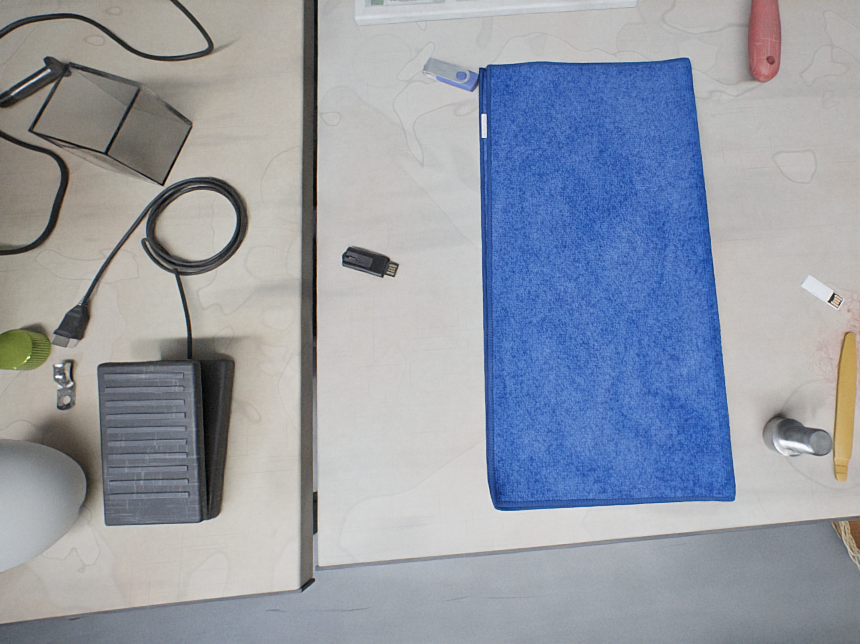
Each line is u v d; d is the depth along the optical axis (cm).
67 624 117.8
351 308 45.2
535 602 119.2
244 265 54.1
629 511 42.1
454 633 117.8
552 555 121.2
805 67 50.1
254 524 49.2
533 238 45.7
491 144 47.5
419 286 45.6
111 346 52.3
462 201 47.1
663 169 47.1
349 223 46.7
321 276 45.7
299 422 51.1
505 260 45.2
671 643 117.7
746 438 43.3
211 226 54.9
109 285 53.5
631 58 50.1
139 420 45.4
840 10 51.4
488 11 50.0
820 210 47.3
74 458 50.2
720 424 42.3
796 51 50.4
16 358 50.2
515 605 119.0
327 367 44.2
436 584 119.8
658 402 43.1
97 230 54.7
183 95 57.8
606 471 42.0
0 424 50.8
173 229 54.8
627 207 46.4
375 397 43.7
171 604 47.9
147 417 45.3
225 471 50.1
